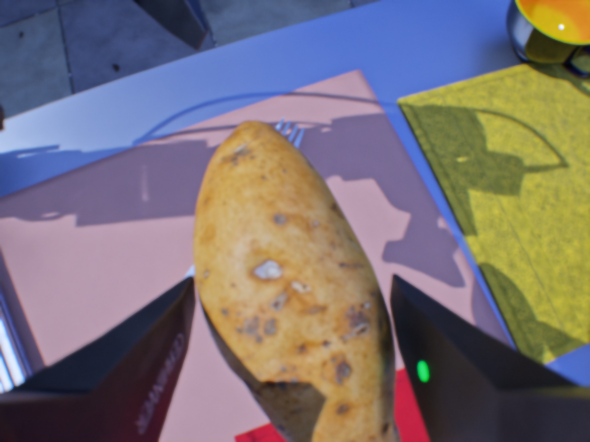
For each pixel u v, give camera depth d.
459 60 0.472
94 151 0.437
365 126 0.442
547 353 0.356
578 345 0.358
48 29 1.674
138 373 0.087
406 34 0.485
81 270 0.392
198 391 0.354
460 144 0.429
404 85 0.460
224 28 1.649
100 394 0.073
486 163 0.421
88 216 0.411
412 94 0.456
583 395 0.052
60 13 1.708
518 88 0.453
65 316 0.377
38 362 0.363
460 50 0.477
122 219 0.409
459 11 0.498
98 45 1.633
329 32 0.487
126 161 0.431
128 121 0.449
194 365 0.362
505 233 0.395
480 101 0.447
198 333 0.371
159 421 0.098
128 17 1.682
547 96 0.449
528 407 0.061
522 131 0.434
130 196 0.418
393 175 0.422
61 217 0.411
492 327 0.369
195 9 0.139
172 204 0.414
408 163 0.426
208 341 0.369
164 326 0.100
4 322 0.358
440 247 0.395
